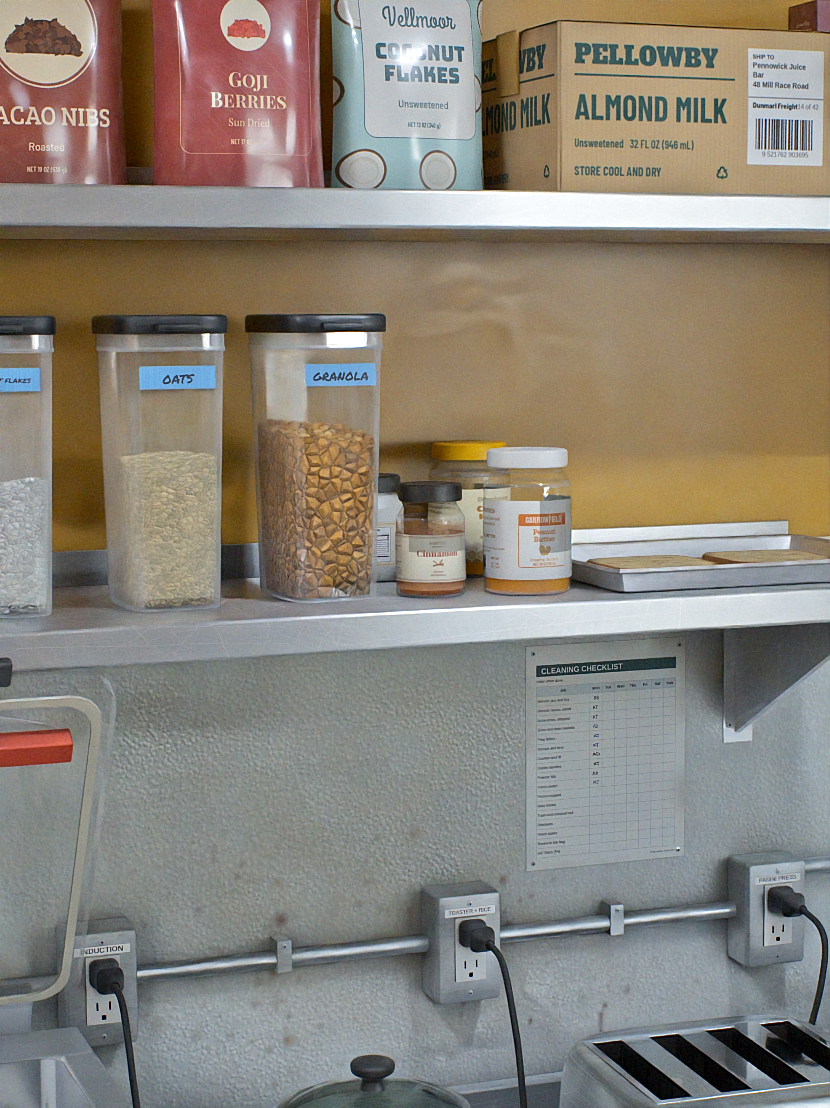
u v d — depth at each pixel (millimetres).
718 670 2441
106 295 2163
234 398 2219
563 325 2334
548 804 2384
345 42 2064
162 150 1973
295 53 1984
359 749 2303
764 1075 2121
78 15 1945
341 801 2302
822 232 2103
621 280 2352
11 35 1923
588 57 2051
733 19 2367
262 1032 2298
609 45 2057
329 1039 2325
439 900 2298
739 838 2472
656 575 2091
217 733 2248
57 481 2165
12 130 1927
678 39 2082
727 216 2054
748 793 2470
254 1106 2303
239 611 1984
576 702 2383
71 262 2148
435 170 2091
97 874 2220
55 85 1936
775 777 2480
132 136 2156
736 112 2110
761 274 2409
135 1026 2197
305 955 2282
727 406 2411
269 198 1901
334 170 2082
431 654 2321
